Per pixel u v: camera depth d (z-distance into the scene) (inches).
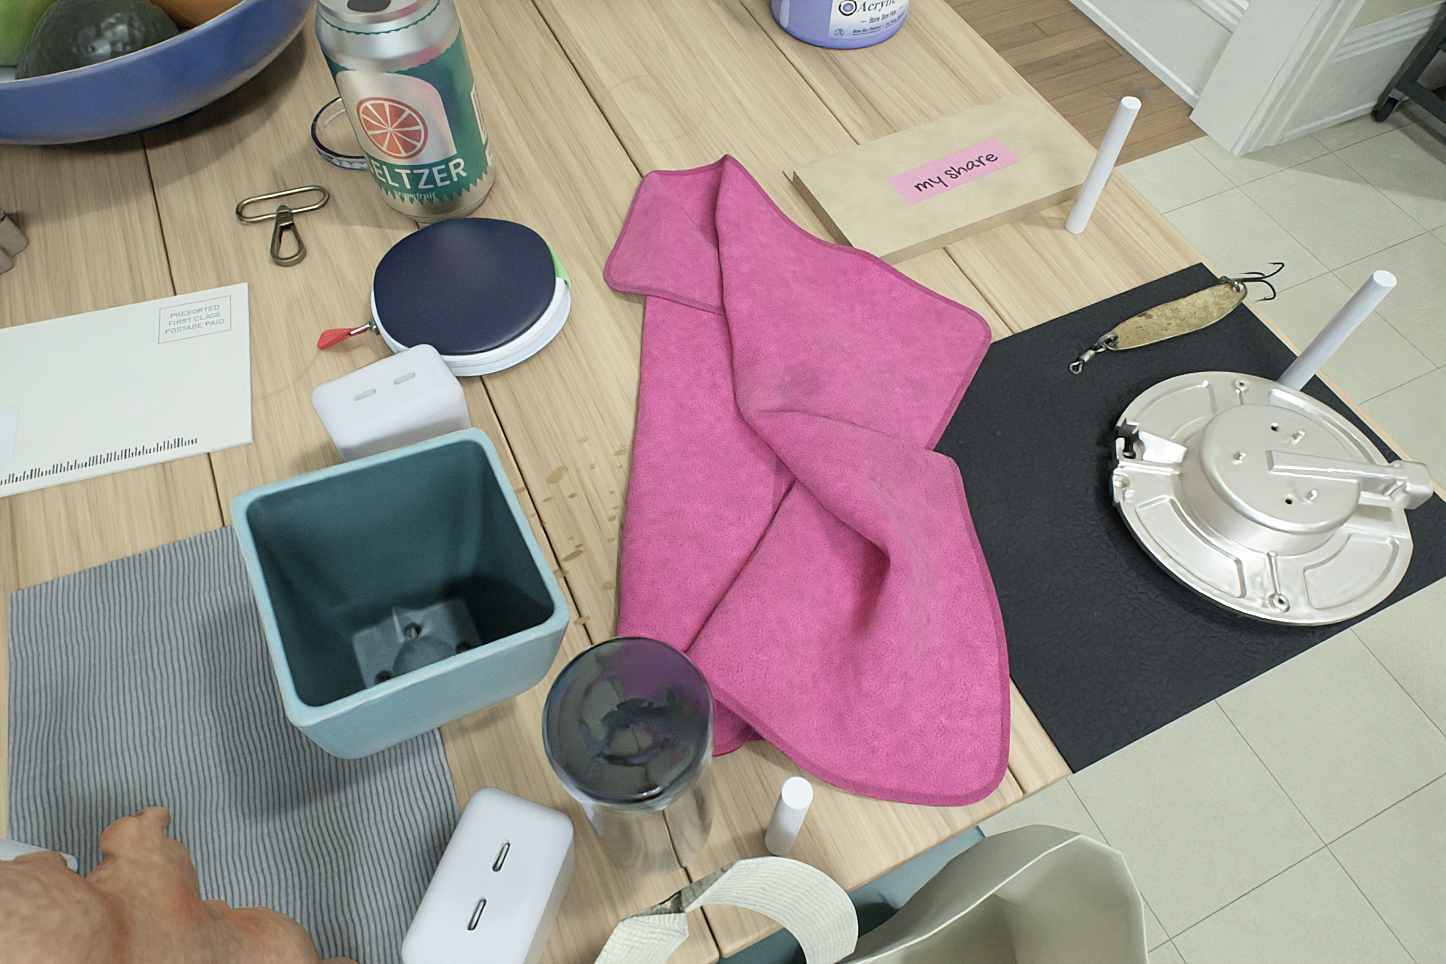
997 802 13.55
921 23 23.90
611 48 23.16
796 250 19.05
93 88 16.79
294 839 13.02
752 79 22.57
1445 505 16.24
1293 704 44.65
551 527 15.89
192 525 15.82
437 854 12.93
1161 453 15.98
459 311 17.15
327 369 17.65
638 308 18.57
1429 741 43.77
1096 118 68.07
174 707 13.99
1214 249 61.01
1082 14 75.10
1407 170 65.44
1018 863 16.30
